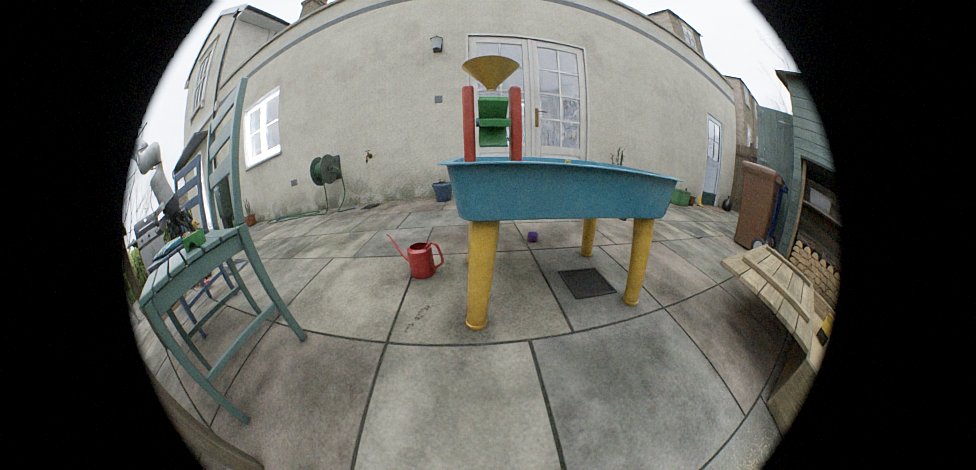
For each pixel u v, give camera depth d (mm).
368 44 1526
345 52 1514
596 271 895
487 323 653
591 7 1316
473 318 612
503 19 1523
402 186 2379
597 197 459
